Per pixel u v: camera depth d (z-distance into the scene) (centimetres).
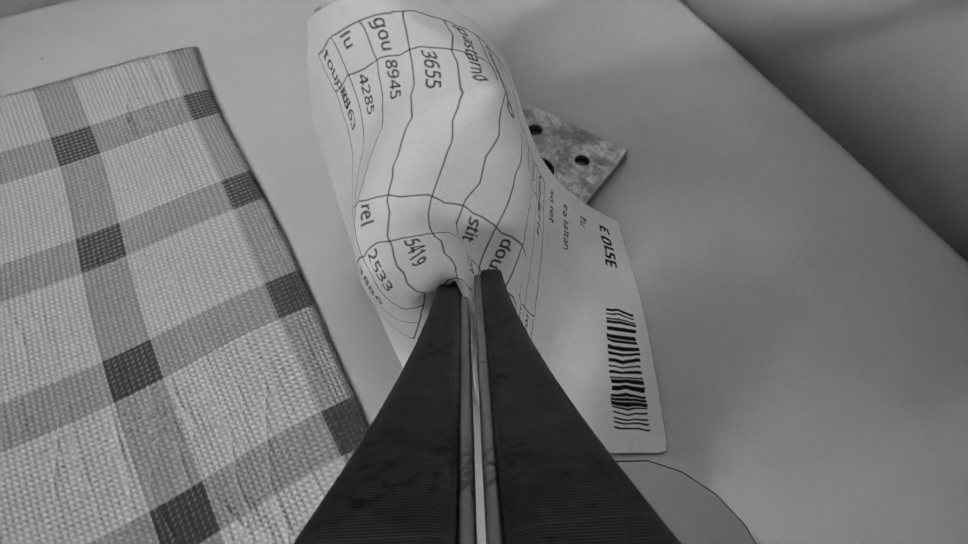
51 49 26.1
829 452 18.3
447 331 9.6
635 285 20.9
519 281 13.9
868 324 20.6
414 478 6.4
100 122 23.6
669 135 24.8
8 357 18.6
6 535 16.0
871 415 18.9
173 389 18.3
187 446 17.5
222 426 17.8
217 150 23.3
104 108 23.9
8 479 16.8
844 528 17.2
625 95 25.9
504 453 6.7
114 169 22.5
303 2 28.3
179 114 24.0
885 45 24.5
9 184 22.0
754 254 21.9
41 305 19.6
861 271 21.7
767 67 29.7
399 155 12.3
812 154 24.6
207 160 23.0
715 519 11.6
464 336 9.6
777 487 17.7
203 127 23.8
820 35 26.8
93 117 23.7
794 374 19.6
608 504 5.9
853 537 17.1
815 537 17.0
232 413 18.0
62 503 16.5
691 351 19.9
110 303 19.7
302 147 23.7
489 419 7.5
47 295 19.8
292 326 19.6
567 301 19.3
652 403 18.8
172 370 18.6
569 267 19.7
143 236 21.1
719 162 24.1
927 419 18.9
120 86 24.6
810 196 23.4
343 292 20.5
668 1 29.4
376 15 12.8
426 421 7.3
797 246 22.2
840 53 26.3
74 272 20.2
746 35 30.1
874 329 20.5
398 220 12.2
